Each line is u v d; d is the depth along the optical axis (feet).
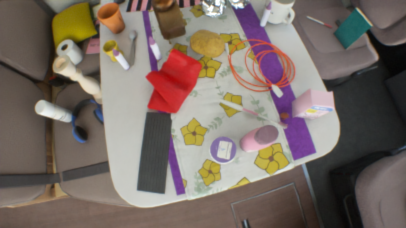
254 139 1.133
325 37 2.712
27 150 1.955
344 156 3.698
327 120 1.479
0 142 1.608
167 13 1.366
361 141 3.780
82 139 2.252
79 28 2.687
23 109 2.030
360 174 2.370
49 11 2.858
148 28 1.773
